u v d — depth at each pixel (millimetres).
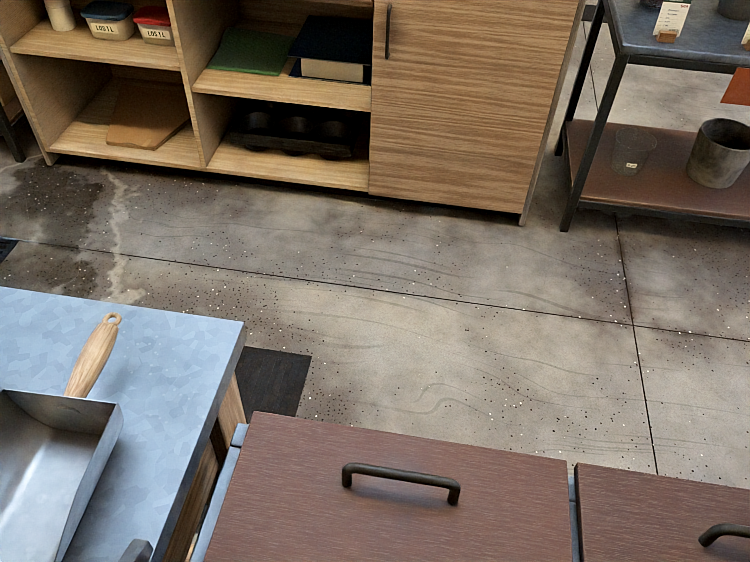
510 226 2245
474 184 2105
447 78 1843
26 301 768
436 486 608
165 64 1996
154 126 2404
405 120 1968
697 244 2211
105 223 2189
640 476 659
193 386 691
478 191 2123
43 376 694
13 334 733
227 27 2255
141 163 2300
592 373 1814
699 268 2128
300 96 2021
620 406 1740
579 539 621
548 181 2435
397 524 616
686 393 1777
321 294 1992
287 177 2239
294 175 2248
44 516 587
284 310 1941
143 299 1954
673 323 1955
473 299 1998
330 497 633
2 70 2340
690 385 1796
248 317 1917
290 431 683
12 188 2303
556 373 1810
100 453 572
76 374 629
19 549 565
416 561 593
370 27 2211
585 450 1643
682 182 2181
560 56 1741
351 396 1735
